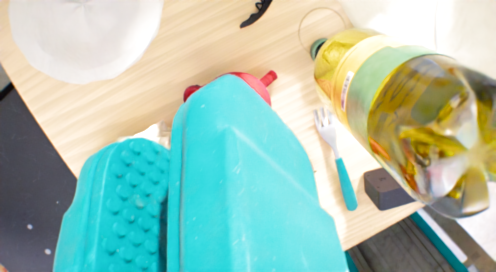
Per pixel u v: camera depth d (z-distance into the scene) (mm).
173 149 74
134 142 94
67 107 500
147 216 89
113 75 427
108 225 78
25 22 390
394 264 968
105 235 76
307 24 506
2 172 801
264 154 79
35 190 826
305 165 97
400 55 285
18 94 751
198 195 63
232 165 63
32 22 394
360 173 592
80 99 499
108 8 411
